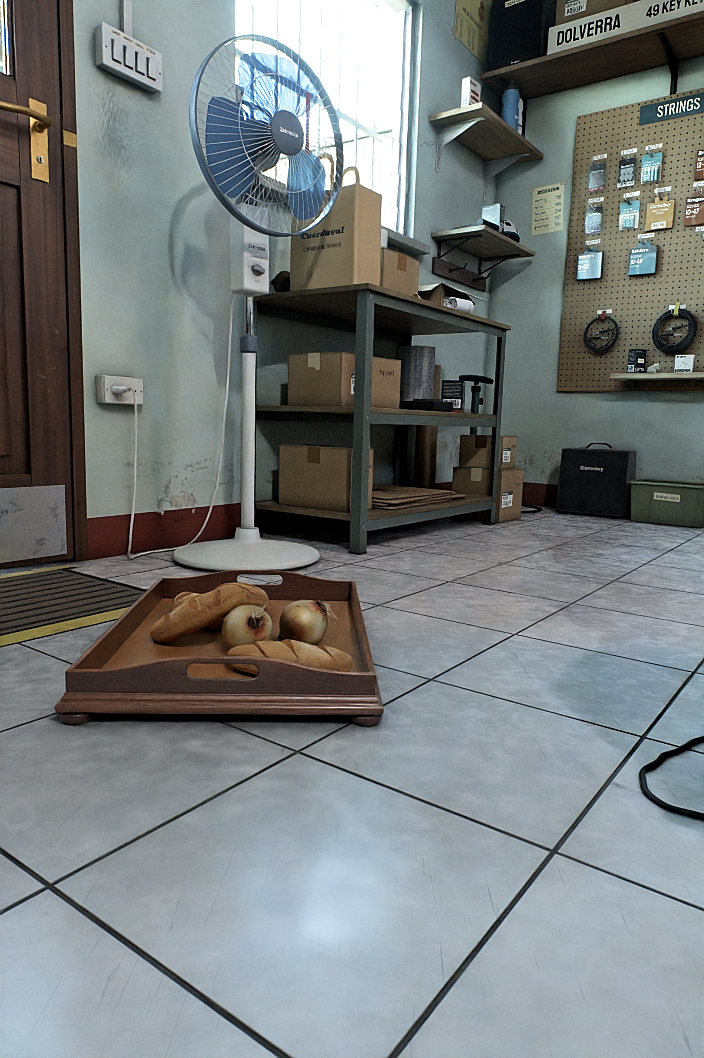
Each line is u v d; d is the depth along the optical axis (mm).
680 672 1126
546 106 3242
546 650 1216
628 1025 455
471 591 1632
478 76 3171
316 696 883
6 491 1653
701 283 2924
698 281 2930
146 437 1951
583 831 673
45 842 629
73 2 1649
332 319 2510
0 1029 438
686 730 907
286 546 1917
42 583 1559
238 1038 437
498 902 568
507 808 709
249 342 1817
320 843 640
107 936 518
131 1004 459
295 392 2204
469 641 1253
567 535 2530
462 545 2251
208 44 1970
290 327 2367
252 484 1885
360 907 557
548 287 3322
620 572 1902
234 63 2051
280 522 2437
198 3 1928
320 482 2153
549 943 525
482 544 2282
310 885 582
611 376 3032
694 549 2313
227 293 2128
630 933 538
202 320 2063
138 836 643
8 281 1616
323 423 2565
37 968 487
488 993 477
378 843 643
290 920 541
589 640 1281
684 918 556
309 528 2508
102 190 1762
